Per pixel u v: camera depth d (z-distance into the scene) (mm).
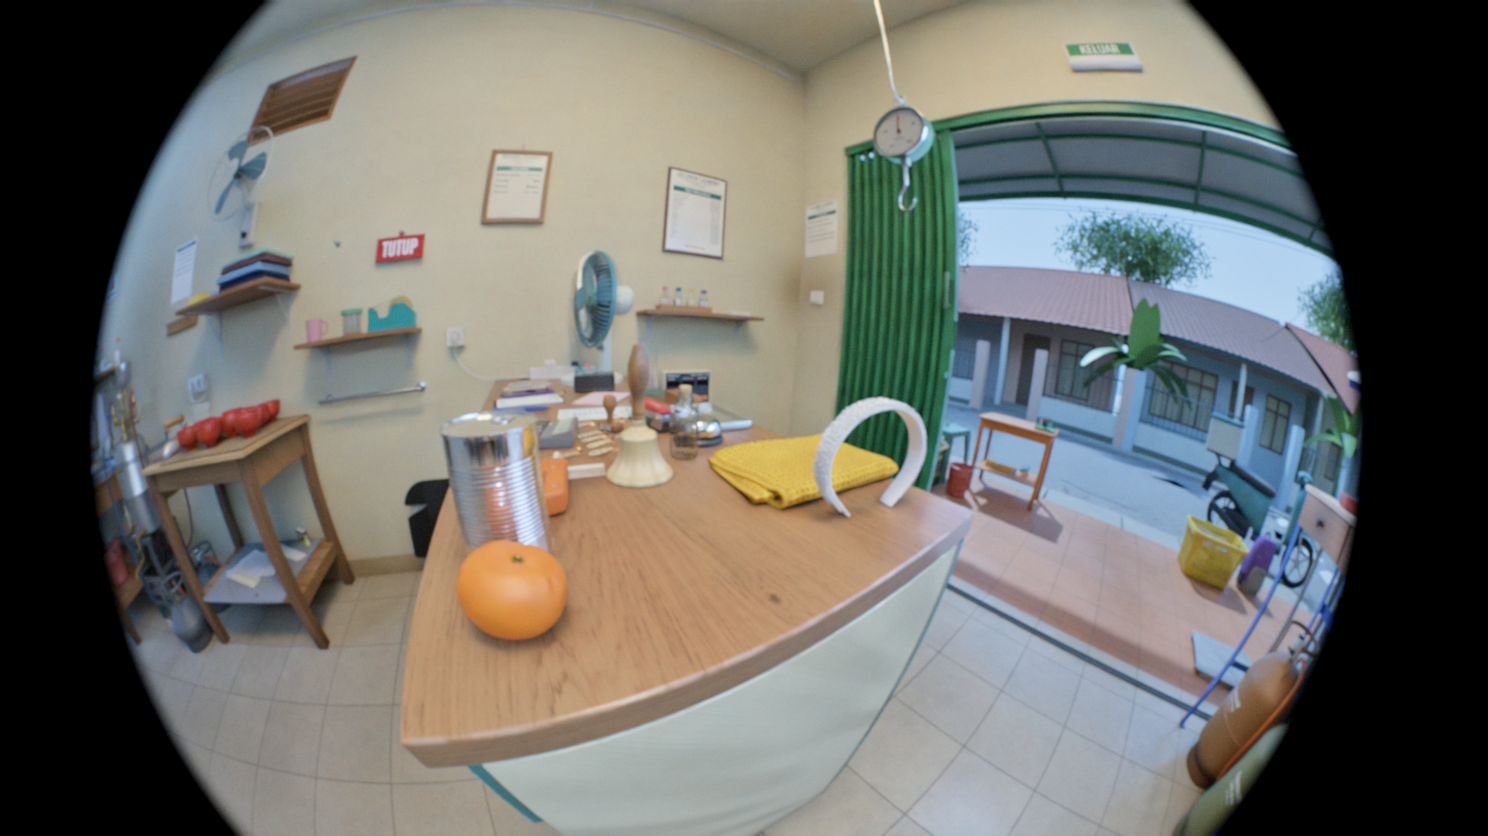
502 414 258
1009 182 2025
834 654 244
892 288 1518
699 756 194
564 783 135
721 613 215
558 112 1053
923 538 305
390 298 947
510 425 230
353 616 820
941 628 1151
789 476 397
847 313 1781
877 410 321
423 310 1045
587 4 824
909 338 1546
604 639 183
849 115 1411
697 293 1679
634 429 411
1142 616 823
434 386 1147
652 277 1538
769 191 1720
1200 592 706
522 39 784
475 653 150
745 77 1409
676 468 463
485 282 1159
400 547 1163
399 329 886
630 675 160
